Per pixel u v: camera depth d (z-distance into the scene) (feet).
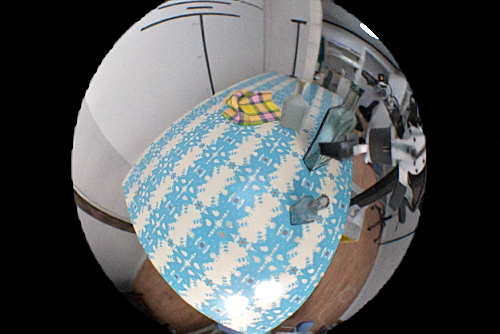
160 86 1.159
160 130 1.627
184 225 0.657
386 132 0.196
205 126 1.209
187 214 0.703
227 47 1.635
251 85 1.884
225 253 0.570
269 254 0.562
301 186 0.799
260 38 2.017
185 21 0.497
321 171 0.859
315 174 0.847
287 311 0.265
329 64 5.074
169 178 0.862
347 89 5.033
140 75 0.702
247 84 1.926
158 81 1.067
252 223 0.678
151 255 0.467
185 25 0.583
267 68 3.175
